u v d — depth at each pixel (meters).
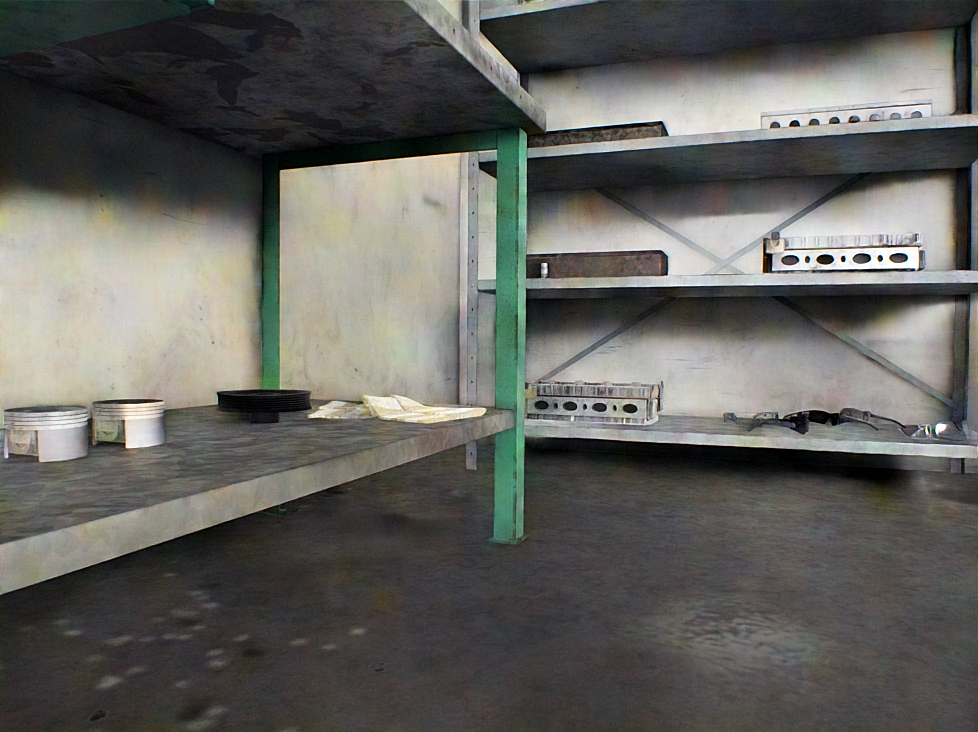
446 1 2.689
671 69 2.553
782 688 0.840
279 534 1.505
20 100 1.148
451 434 1.168
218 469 0.762
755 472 2.269
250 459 0.828
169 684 0.836
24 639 0.948
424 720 0.768
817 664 0.903
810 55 2.390
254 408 1.127
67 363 1.246
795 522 1.634
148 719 0.756
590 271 2.316
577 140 2.319
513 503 1.461
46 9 0.612
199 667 0.883
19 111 1.148
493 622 1.045
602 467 2.351
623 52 2.496
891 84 2.306
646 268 2.253
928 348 2.290
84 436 0.832
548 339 2.740
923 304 2.292
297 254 1.868
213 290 1.583
